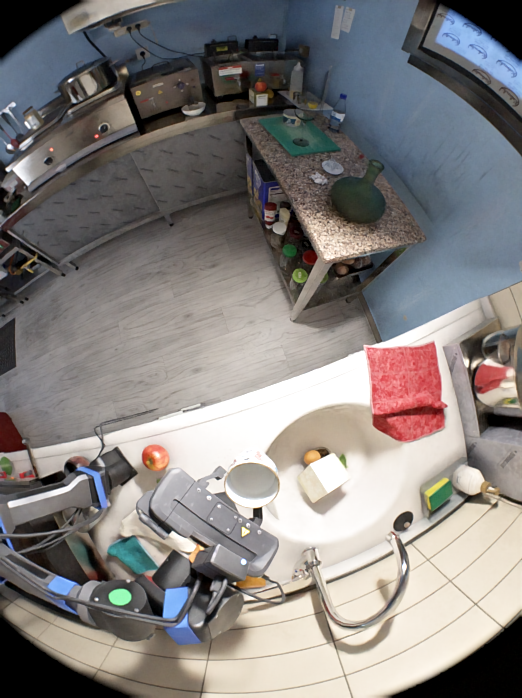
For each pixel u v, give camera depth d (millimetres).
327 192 712
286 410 513
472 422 453
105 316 1483
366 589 304
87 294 1518
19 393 1342
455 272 674
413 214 770
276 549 233
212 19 456
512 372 320
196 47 642
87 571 303
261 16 478
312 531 482
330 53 549
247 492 299
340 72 607
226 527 230
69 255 1354
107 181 973
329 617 208
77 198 961
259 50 696
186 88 713
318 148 754
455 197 529
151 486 469
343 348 1452
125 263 1567
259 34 622
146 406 1367
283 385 521
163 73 591
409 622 156
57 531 162
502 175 314
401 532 436
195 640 83
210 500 247
